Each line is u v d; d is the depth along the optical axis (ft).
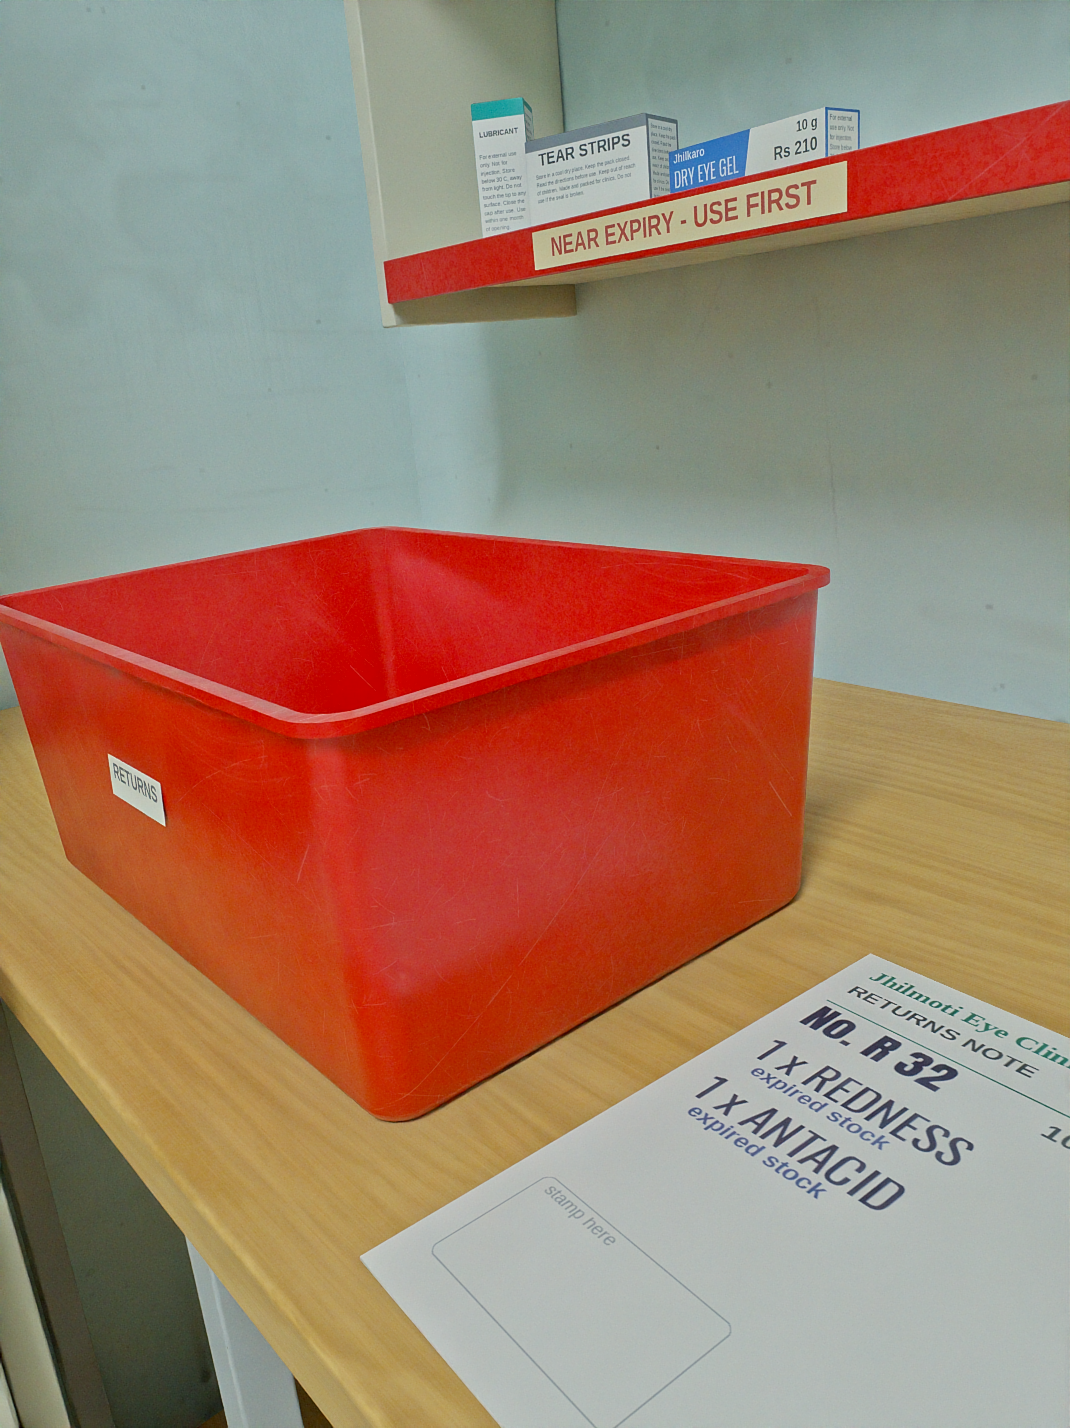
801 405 2.287
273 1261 0.912
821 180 1.517
